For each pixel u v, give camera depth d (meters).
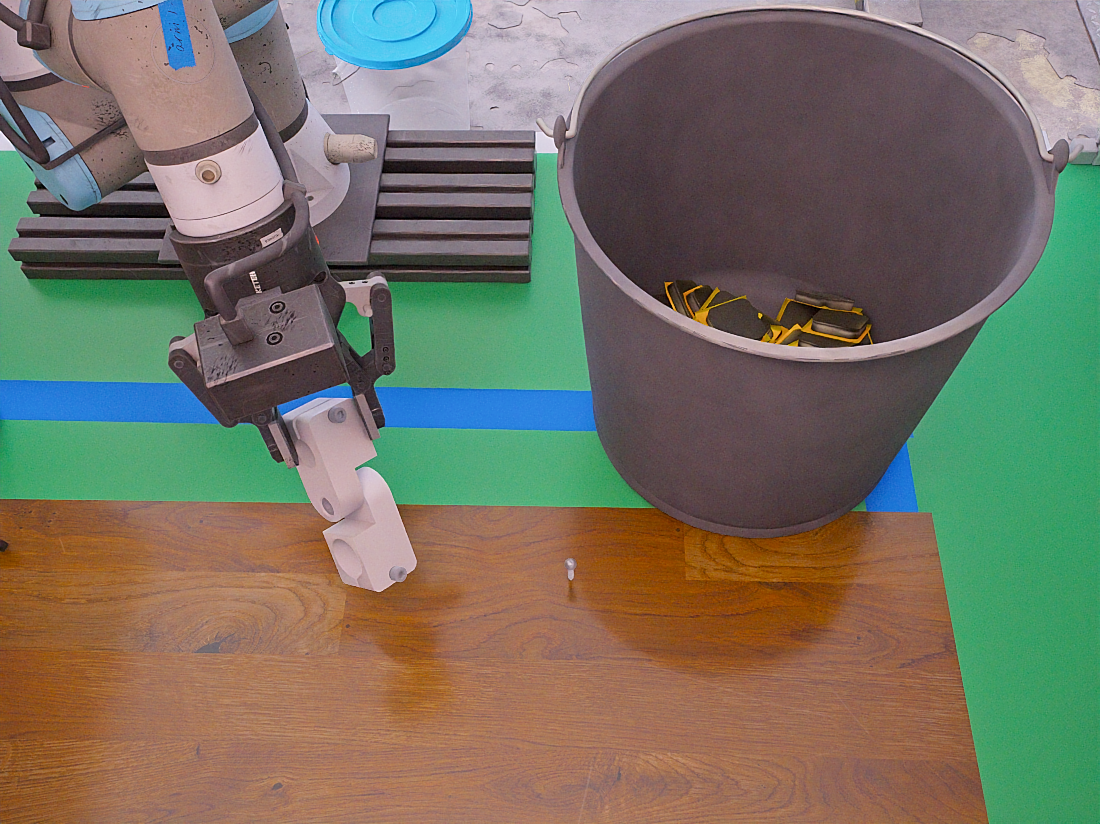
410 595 0.783
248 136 0.551
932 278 0.779
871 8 2.144
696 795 0.702
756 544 0.797
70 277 0.954
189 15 0.509
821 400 0.612
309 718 0.737
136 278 0.952
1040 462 0.831
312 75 2.224
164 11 0.500
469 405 0.874
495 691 0.743
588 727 0.728
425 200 0.943
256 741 0.730
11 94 0.693
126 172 0.770
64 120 0.727
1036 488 0.819
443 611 0.776
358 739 0.728
